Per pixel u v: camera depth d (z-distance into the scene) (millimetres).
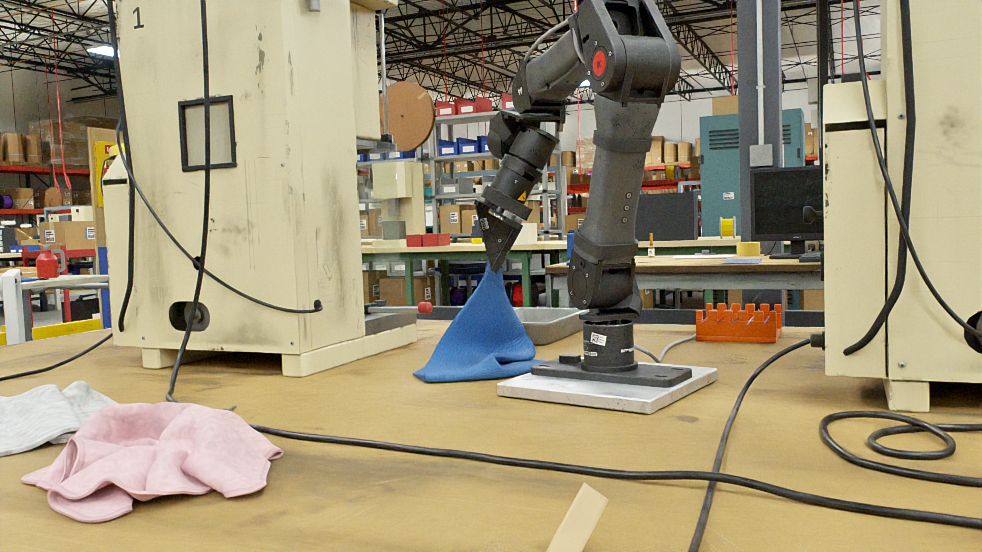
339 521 572
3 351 1502
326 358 1174
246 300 1149
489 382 1044
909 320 801
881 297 813
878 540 505
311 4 1127
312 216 1146
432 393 990
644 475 627
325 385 1065
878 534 514
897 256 801
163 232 1205
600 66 870
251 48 1111
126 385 1118
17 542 555
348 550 520
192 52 1155
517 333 1189
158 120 1192
